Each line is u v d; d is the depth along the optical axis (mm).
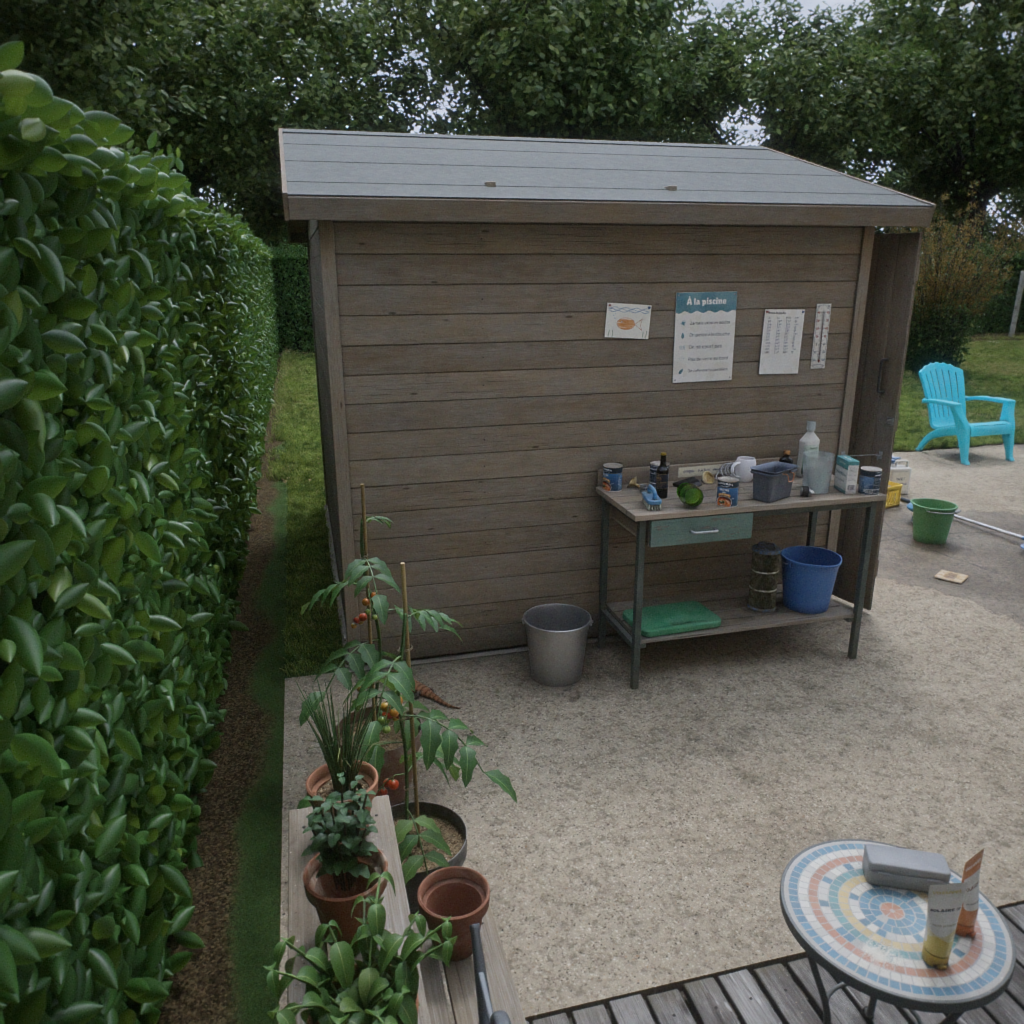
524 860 2536
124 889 1704
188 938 2198
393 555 3630
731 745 3141
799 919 1646
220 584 3668
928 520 5359
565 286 3484
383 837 1560
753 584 3791
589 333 3569
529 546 3787
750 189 3689
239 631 4156
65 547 1419
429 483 3581
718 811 2761
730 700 3467
